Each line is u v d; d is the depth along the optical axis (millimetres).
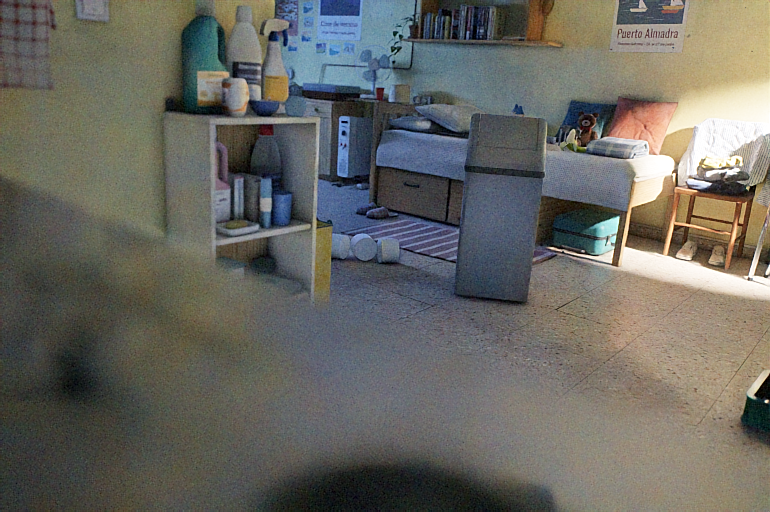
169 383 248
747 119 3989
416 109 4602
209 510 172
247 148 2033
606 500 184
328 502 201
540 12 4676
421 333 2550
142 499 171
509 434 216
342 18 6013
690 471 201
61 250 386
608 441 215
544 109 4866
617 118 4356
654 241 4422
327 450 200
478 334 2578
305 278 2096
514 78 4982
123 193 1766
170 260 380
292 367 254
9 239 414
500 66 5041
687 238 4343
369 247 3477
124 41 1668
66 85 1581
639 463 203
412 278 3242
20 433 206
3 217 454
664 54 4239
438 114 4529
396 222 4424
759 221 4047
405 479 205
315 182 1993
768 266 3672
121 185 1756
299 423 214
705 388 2226
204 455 193
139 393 236
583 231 3918
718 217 4202
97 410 225
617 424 224
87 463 184
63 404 227
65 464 183
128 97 1713
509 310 2876
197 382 250
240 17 1827
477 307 2887
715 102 4091
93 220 272
